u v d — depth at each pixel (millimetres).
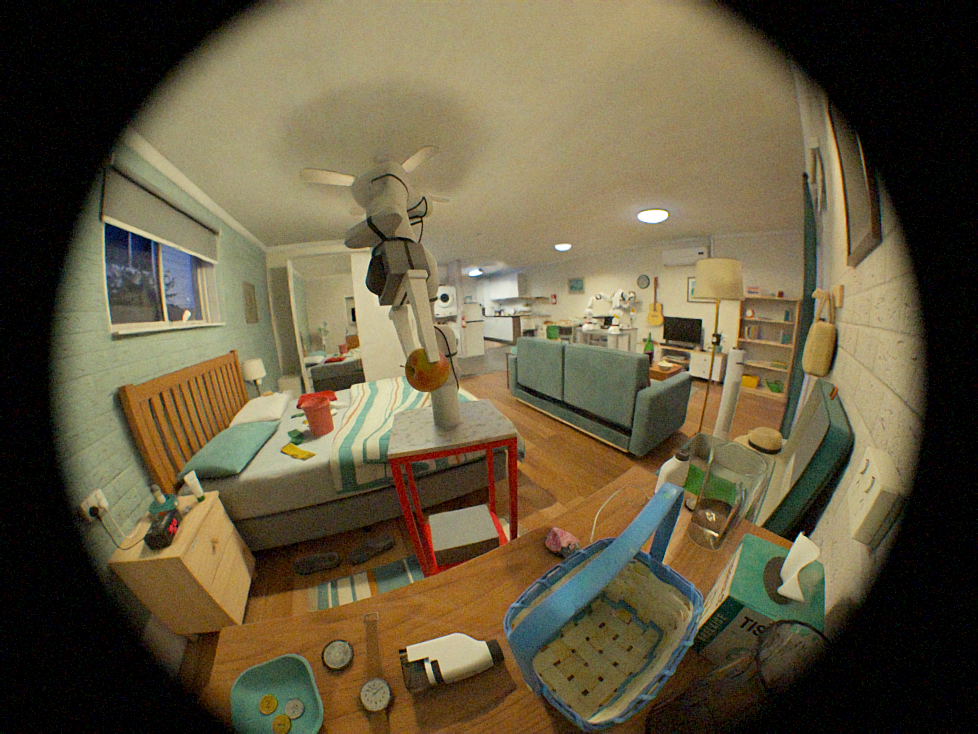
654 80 706
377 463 1149
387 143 1284
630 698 111
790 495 330
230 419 1489
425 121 1127
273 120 784
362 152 1324
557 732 127
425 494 1385
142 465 604
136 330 634
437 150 1177
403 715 146
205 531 627
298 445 1251
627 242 4162
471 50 652
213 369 1335
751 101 596
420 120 1111
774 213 1730
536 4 424
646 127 1089
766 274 2473
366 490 1216
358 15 398
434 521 1041
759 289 2528
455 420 848
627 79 744
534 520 1398
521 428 2589
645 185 1895
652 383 2318
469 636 248
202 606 474
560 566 248
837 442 251
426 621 267
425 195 599
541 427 2578
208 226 1235
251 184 1260
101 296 433
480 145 1439
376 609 278
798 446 554
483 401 1052
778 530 344
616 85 800
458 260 5801
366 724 129
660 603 204
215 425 1267
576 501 1515
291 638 207
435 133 1258
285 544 1025
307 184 1536
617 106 957
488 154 1562
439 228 3319
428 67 727
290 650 191
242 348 1969
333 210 2147
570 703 153
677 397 1884
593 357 2076
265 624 214
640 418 1724
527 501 1567
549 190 2217
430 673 182
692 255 3289
